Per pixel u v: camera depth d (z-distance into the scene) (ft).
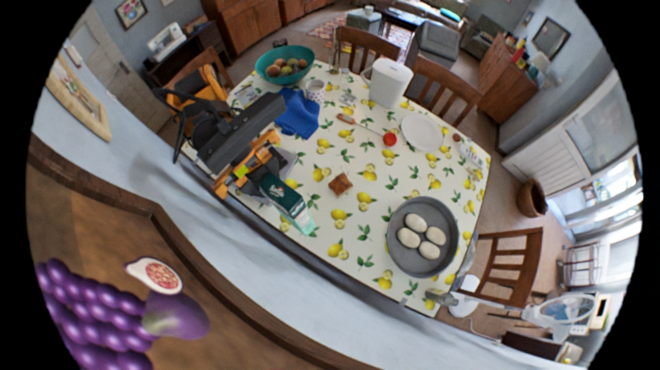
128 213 0.360
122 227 0.289
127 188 0.489
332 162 2.242
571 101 1.621
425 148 2.283
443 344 1.301
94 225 0.180
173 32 2.957
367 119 2.435
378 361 0.584
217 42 4.715
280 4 5.732
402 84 1.987
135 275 0.224
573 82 1.209
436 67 2.319
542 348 1.378
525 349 1.941
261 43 6.688
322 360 0.375
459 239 1.998
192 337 0.221
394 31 7.213
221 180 1.012
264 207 2.074
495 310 3.712
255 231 2.110
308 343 0.421
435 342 1.291
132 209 0.380
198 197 1.502
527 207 4.047
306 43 6.586
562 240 4.232
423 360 0.740
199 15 3.825
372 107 2.501
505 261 4.163
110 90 2.316
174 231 0.495
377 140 2.343
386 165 2.247
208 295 0.399
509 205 4.692
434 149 2.281
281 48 2.463
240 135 0.629
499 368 0.726
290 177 2.180
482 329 3.560
